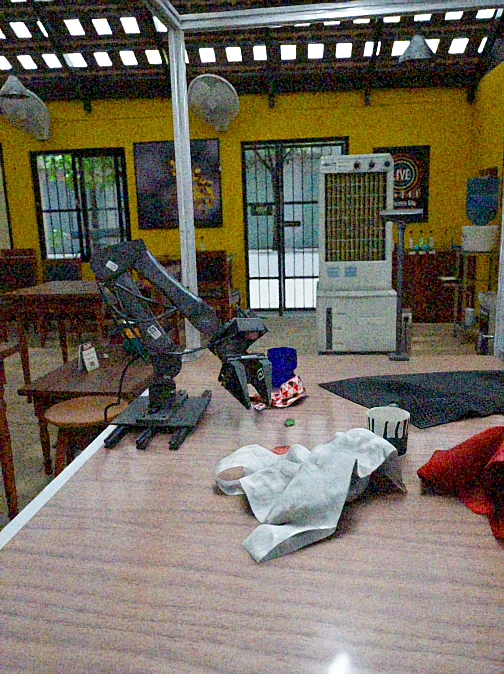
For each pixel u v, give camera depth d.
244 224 6.546
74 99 6.369
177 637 0.663
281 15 1.682
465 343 5.137
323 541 0.845
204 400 1.413
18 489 2.650
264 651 0.638
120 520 0.921
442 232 6.255
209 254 5.290
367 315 3.830
